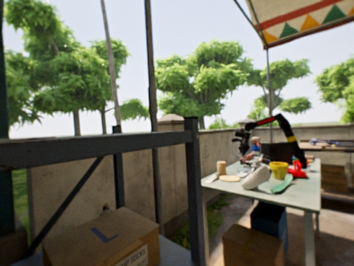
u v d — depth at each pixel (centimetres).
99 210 119.2
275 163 113.3
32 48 1298.8
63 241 37.6
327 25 245.0
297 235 137.6
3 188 91.3
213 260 137.9
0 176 90.6
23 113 1180.0
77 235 39.6
